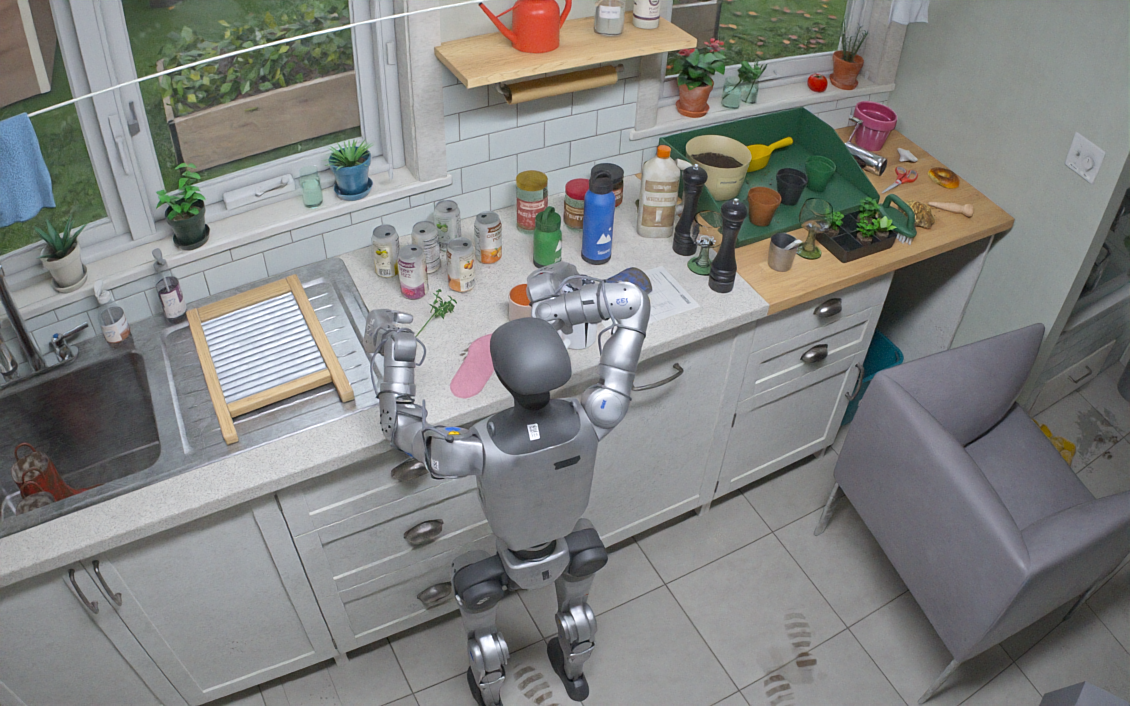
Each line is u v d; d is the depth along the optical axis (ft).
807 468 9.340
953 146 8.335
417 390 5.872
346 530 6.124
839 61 8.242
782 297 6.715
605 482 7.421
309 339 6.115
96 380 6.038
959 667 7.566
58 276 5.642
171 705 6.536
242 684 6.821
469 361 6.073
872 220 7.191
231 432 5.401
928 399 7.048
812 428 8.712
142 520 4.979
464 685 7.427
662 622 7.962
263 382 5.800
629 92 7.221
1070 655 7.582
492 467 4.625
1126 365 10.231
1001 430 7.697
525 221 7.043
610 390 4.829
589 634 6.556
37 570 4.712
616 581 8.276
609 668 7.605
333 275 6.713
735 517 8.854
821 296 7.113
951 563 6.410
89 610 5.315
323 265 6.801
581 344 6.142
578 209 7.024
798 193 7.509
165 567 5.470
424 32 5.912
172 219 6.041
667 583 8.278
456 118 6.588
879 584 8.274
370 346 5.516
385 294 6.575
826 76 8.593
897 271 9.636
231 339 6.069
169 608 5.764
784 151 8.339
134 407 6.375
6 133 3.455
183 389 5.810
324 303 6.503
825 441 9.020
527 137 7.044
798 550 8.569
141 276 6.023
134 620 5.618
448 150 6.757
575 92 6.959
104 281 5.879
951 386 7.091
